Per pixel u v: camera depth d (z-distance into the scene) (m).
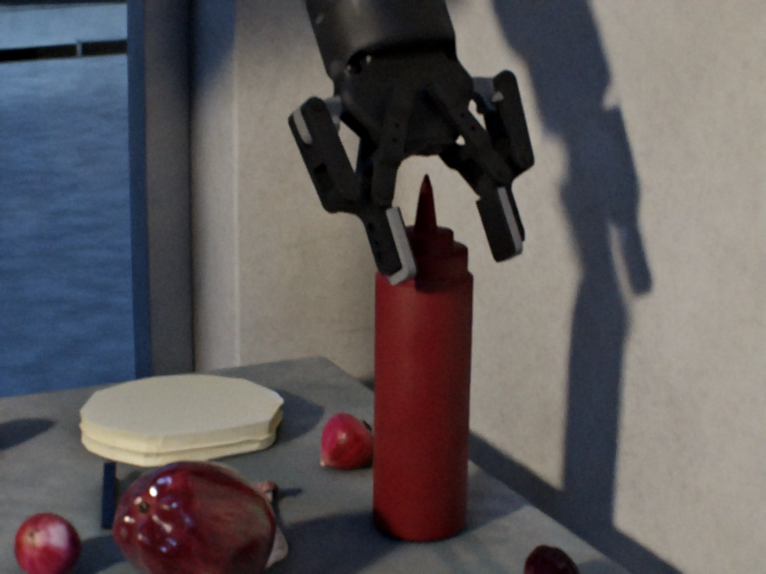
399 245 0.844
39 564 0.845
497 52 1.119
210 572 0.799
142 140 1.324
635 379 1.008
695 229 0.933
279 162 1.261
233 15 1.216
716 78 0.897
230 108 1.240
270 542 0.829
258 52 1.230
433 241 0.880
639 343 0.999
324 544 0.915
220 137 1.267
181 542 0.792
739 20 0.871
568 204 1.058
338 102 0.857
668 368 0.973
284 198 1.271
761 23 0.853
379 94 0.863
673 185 0.948
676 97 0.934
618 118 0.993
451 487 0.913
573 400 1.079
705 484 0.949
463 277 0.890
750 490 0.909
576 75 1.030
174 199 1.342
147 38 1.295
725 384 0.922
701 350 0.940
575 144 1.041
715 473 0.939
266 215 1.268
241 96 1.233
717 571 0.946
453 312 0.884
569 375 1.080
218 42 1.250
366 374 1.345
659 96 0.950
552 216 1.078
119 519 0.803
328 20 0.865
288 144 1.261
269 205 1.267
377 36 0.850
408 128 0.865
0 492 0.974
